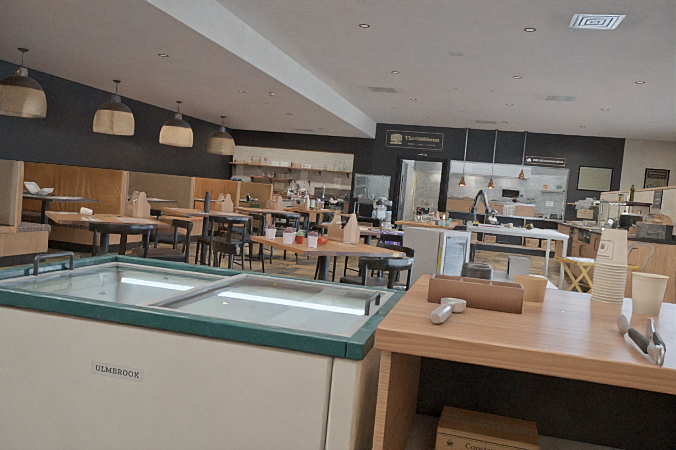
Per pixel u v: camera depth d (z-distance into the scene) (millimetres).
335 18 6467
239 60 7139
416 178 19706
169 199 10478
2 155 8797
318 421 1117
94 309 1219
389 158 15531
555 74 8189
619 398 1617
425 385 1740
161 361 1191
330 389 1120
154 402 1198
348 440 1105
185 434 1184
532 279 1514
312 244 4101
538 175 18802
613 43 6465
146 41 6564
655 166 14054
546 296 1561
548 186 18742
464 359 991
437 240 5517
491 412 1698
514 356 972
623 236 1541
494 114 12313
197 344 1171
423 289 1491
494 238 14669
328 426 1115
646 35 6077
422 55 7787
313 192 16035
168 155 13367
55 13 5708
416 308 1227
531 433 1353
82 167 8573
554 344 1011
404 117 14040
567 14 5649
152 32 6122
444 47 7278
